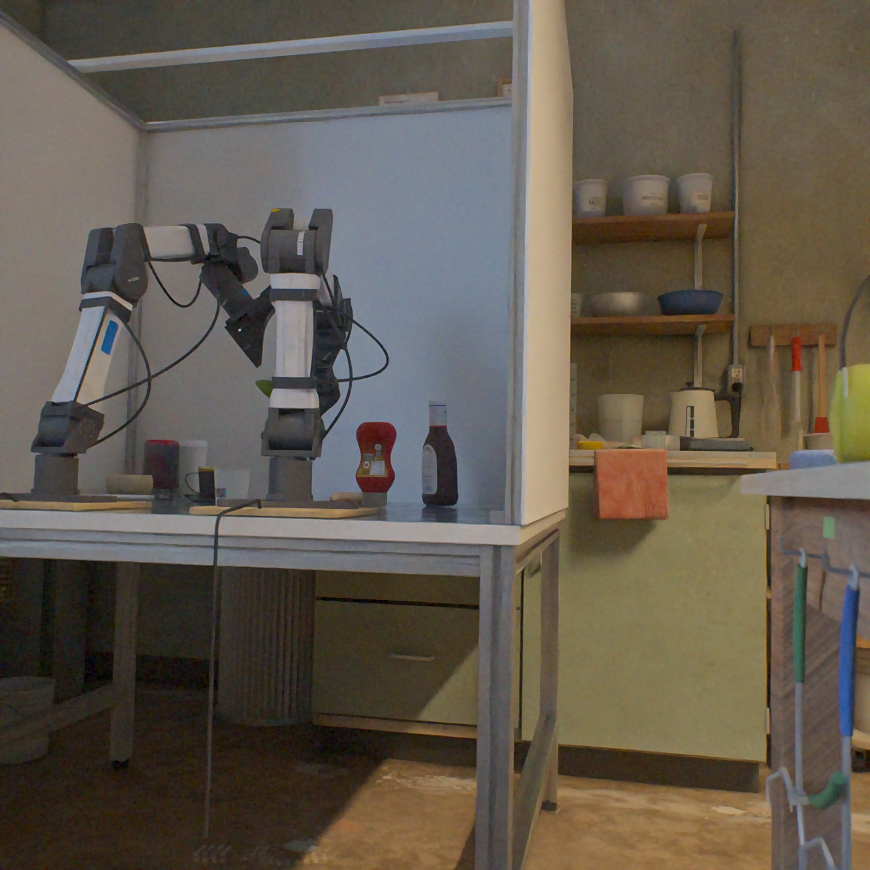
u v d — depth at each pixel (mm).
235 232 2309
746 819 1978
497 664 1075
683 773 2192
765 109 2828
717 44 2874
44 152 1976
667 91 2901
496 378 2142
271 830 1859
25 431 1921
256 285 2287
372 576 2329
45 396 1988
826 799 608
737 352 2780
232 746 2441
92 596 3261
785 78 2820
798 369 2686
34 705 2279
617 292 2672
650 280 2876
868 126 2755
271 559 1134
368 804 2021
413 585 2303
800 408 2690
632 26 2940
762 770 2327
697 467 2177
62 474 1302
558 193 1619
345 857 1733
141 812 1944
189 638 3164
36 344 1955
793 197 2792
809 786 883
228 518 1139
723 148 2850
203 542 1155
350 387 1264
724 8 2876
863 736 2344
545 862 1729
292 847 1773
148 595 3211
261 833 1842
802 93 2805
